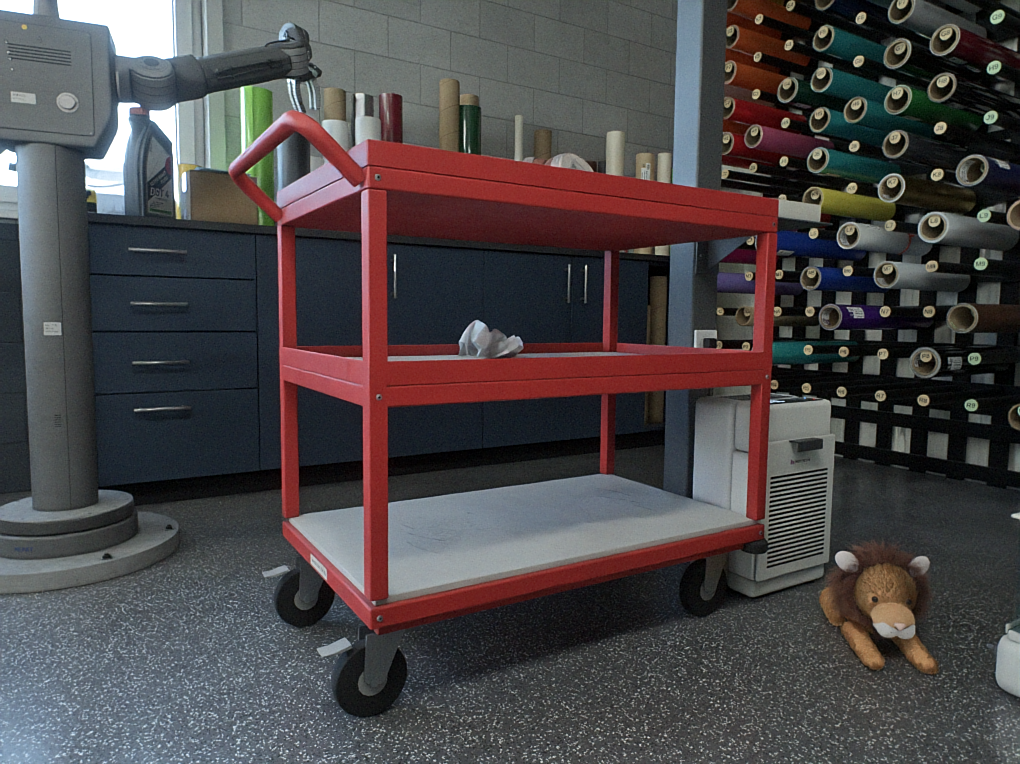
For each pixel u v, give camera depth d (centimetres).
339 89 287.4
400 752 106.2
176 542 196.1
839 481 288.1
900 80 278.5
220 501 246.5
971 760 105.8
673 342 205.4
